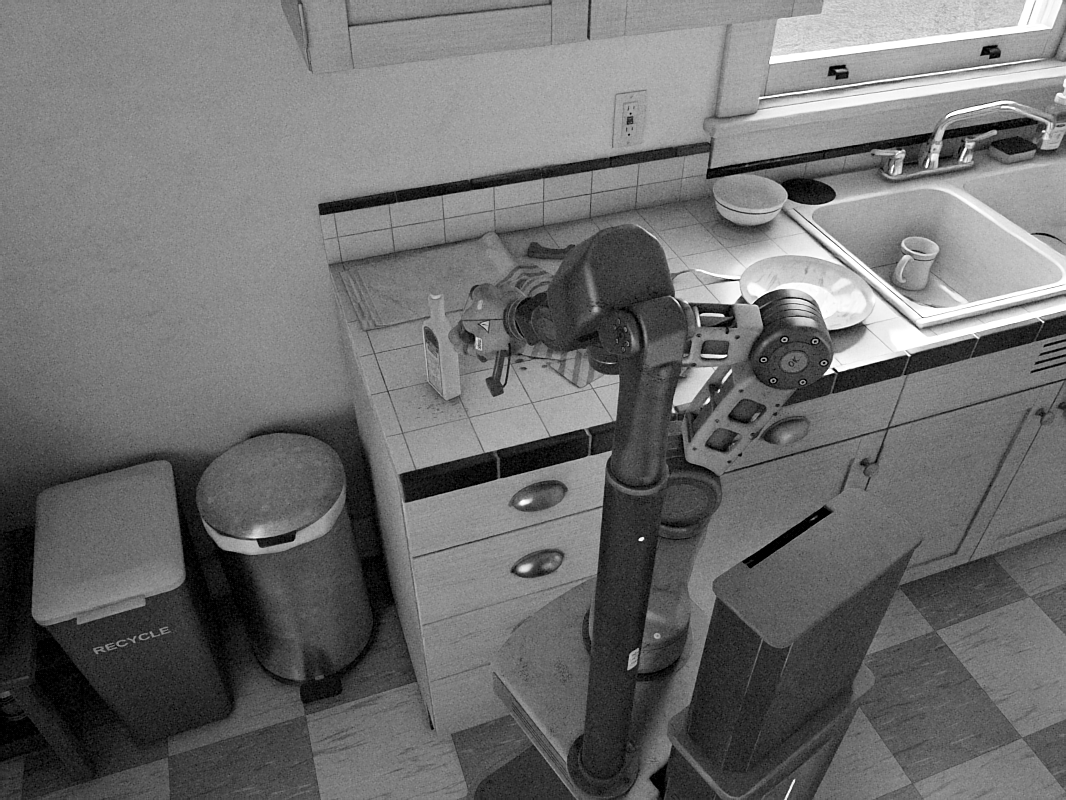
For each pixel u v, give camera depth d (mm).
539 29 1255
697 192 1925
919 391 1624
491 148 1701
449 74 1578
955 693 2021
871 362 1487
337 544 1812
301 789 1847
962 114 1902
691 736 958
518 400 1415
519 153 1729
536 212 1814
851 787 1853
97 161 1463
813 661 842
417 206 1710
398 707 1993
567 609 1245
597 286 628
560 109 1699
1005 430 1844
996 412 1769
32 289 1563
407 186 1691
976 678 2051
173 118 1462
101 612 1562
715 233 1821
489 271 1696
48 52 1335
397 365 1483
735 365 1090
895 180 1971
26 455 1777
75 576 1592
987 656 2096
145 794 1835
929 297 1960
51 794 1833
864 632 904
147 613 1637
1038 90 2076
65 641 1603
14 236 1493
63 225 1510
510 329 1163
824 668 884
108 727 1950
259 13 1404
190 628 1714
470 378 1457
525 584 1580
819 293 1643
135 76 1400
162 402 1810
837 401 1554
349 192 1657
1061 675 2056
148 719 1859
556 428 1365
